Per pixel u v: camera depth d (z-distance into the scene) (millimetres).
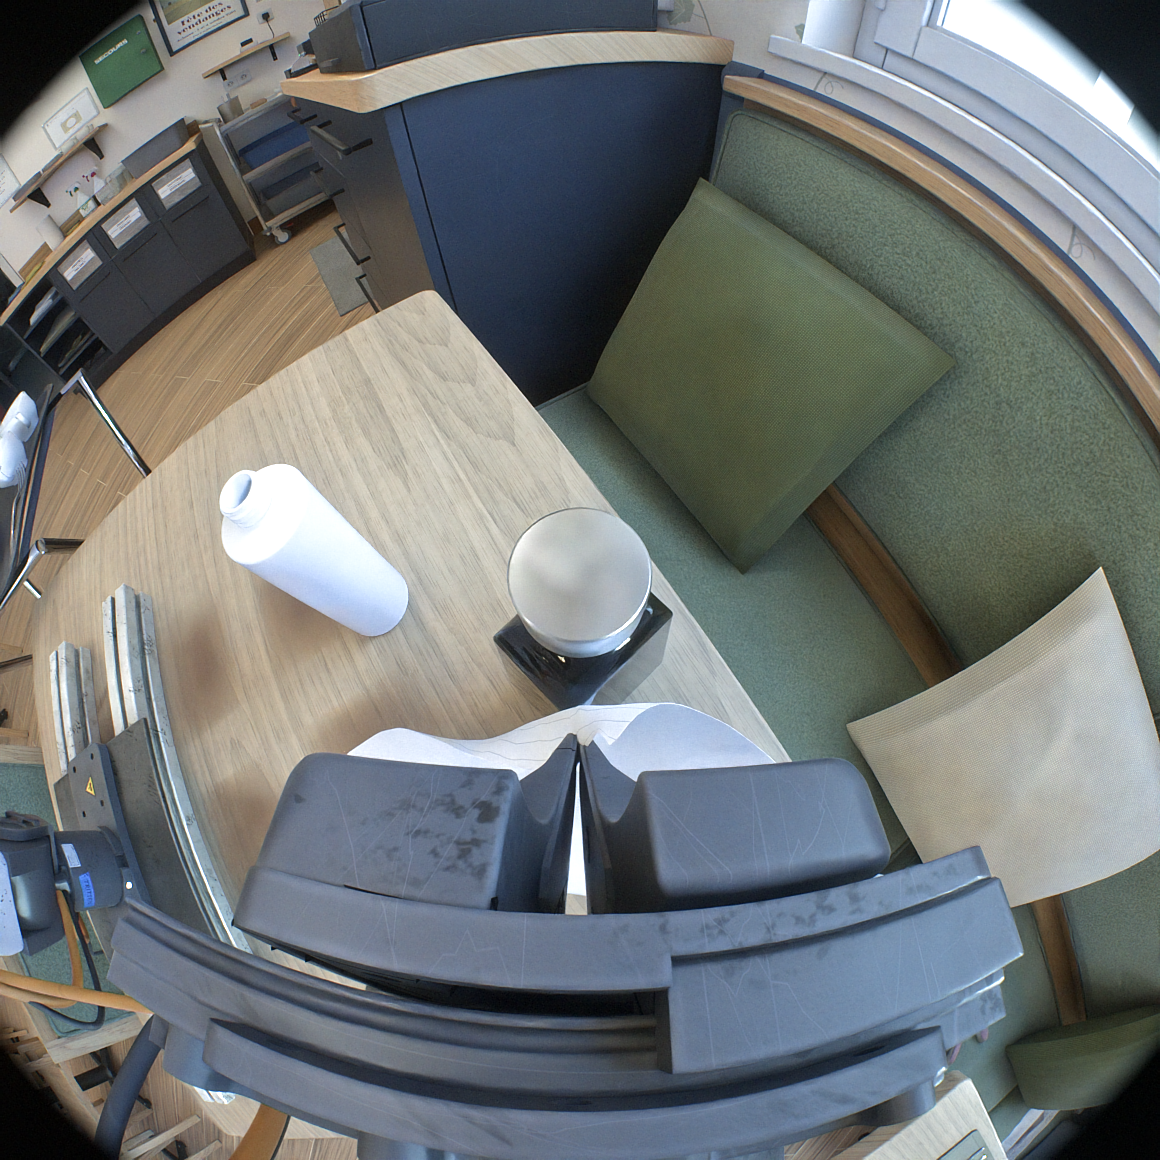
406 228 460
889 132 262
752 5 216
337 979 227
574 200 492
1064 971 387
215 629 312
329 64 234
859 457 536
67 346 1307
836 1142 540
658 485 663
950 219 259
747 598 608
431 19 189
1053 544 330
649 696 293
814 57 228
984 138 167
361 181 514
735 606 606
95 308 1195
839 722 556
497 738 172
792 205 392
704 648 301
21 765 299
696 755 164
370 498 344
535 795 82
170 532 345
